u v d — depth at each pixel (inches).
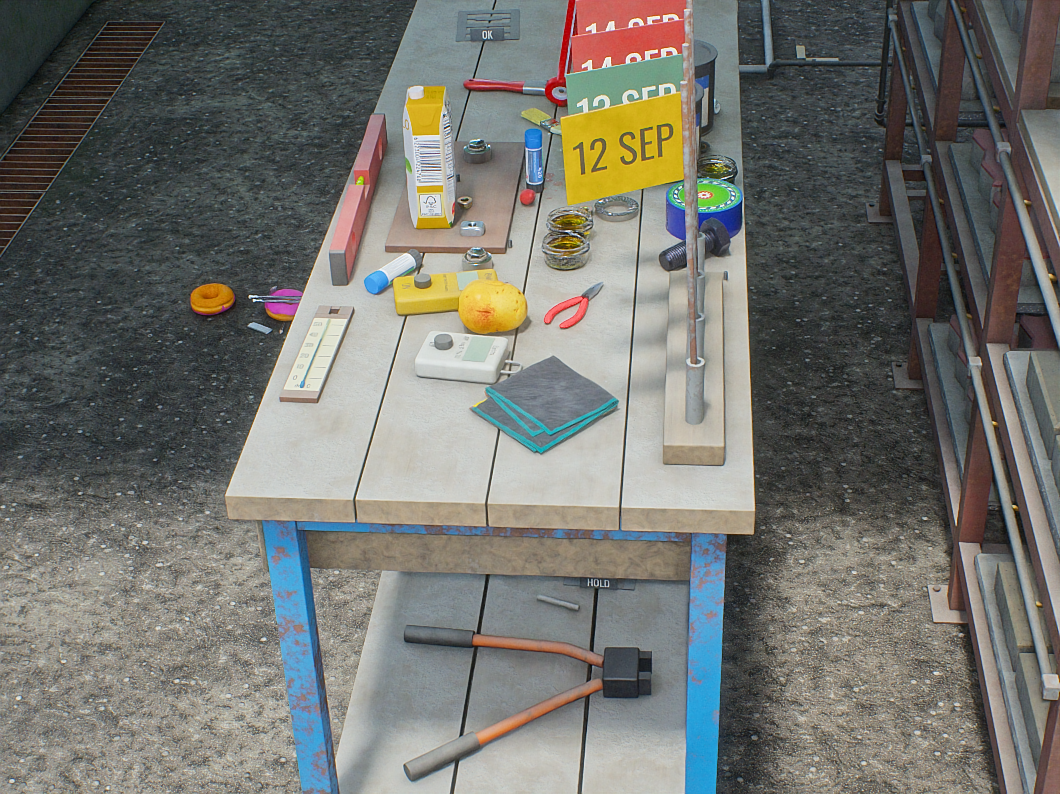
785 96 191.46
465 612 105.02
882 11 211.65
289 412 82.00
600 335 86.92
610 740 95.60
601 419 80.67
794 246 162.74
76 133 190.41
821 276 157.86
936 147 129.67
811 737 109.19
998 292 104.46
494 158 103.27
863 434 136.74
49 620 121.03
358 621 119.89
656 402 81.71
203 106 194.24
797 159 178.19
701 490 75.81
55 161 185.07
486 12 124.37
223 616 120.79
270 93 196.69
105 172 180.84
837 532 126.46
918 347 137.18
